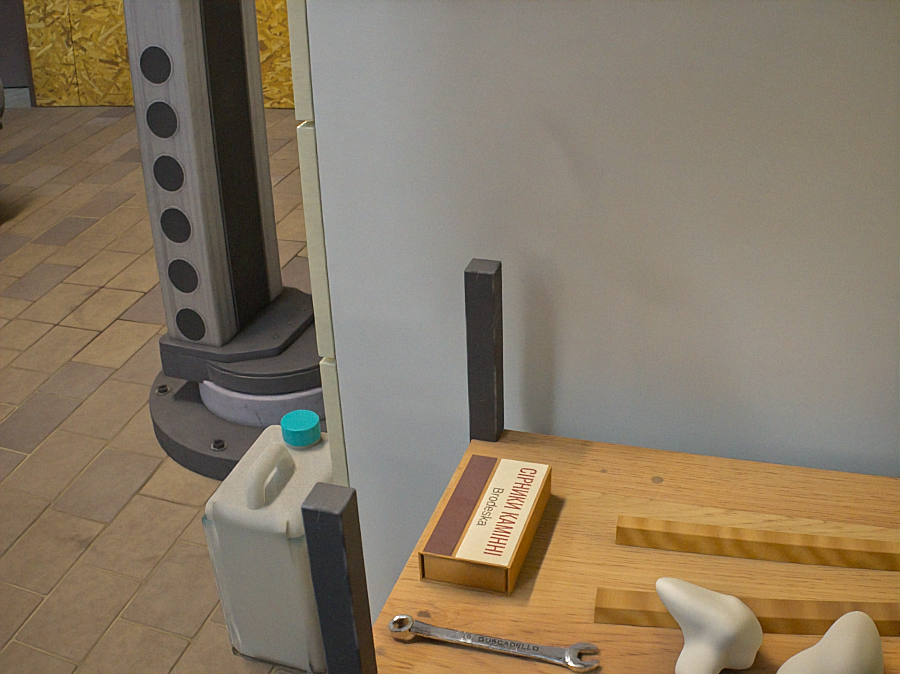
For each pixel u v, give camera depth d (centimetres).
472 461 80.0
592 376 90.5
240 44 159.0
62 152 316.9
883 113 72.6
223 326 167.5
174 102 149.5
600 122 80.0
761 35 72.9
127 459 168.1
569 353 90.2
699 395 88.3
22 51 391.9
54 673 124.7
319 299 95.5
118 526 152.6
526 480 77.7
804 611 65.6
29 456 169.0
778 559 71.9
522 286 88.6
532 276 87.9
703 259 82.6
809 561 71.3
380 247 90.9
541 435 87.5
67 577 141.9
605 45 77.0
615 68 77.6
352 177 88.5
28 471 165.1
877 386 82.7
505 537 72.0
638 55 76.6
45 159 311.9
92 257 242.0
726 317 84.2
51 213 269.2
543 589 71.0
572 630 67.3
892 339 80.5
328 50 83.8
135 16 145.0
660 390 89.2
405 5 80.1
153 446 171.5
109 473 164.7
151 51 146.8
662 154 79.6
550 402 93.0
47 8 349.4
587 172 82.2
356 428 100.8
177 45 144.9
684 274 83.7
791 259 80.2
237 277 169.5
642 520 74.6
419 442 99.3
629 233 83.5
